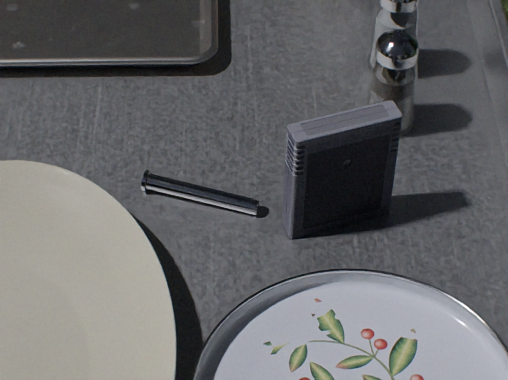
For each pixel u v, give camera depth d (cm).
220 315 88.1
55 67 105.8
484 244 93.2
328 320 87.2
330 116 87.9
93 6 111.7
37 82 104.7
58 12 111.0
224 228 93.8
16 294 88.2
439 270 91.3
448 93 104.8
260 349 85.3
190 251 92.2
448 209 95.6
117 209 91.2
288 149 88.1
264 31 109.9
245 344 85.4
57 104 102.9
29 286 88.8
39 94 103.7
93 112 102.3
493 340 84.5
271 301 87.5
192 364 85.2
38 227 91.9
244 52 107.8
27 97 103.4
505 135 98.9
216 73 105.9
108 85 104.6
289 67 106.6
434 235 93.7
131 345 84.5
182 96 103.8
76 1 112.2
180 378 84.4
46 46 107.7
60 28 109.5
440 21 111.5
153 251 88.2
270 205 95.5
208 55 104.7
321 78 105.7
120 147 99.5
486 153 99.9
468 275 91.1
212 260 91.6
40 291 88.5
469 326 86.2
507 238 93.6
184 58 104.3
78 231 91.4
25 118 101.6
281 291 87.6
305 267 91.3
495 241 93.4
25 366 83.9
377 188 92.6
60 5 111.7
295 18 111.2
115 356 84.2
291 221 91.8
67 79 105.0
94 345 85.2
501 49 99.8
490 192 96.9
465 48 108.9
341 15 111.7
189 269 91.0
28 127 100.9
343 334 86.5
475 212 95.4
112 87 104.4
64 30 109.3
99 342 85.3
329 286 88.6
